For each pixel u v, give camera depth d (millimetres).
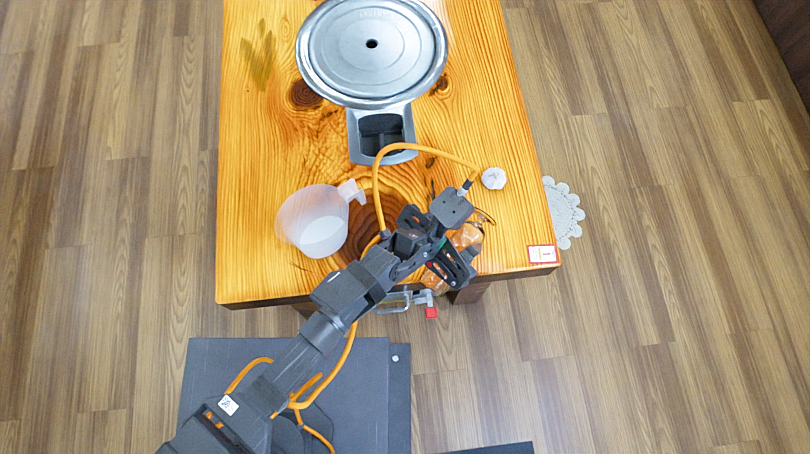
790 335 1651
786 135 1939
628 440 1526
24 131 1886
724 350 1631
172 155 1858
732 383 1592
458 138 1080
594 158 1884
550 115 1950
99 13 2102
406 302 1073
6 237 1730
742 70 2050
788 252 1760
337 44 1163
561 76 2019
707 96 1998
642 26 2124
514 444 1517
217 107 1937
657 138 1921
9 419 1514
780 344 1640
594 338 1639
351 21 1189
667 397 1574
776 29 2077
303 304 1364
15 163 1836
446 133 1084
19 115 1912
